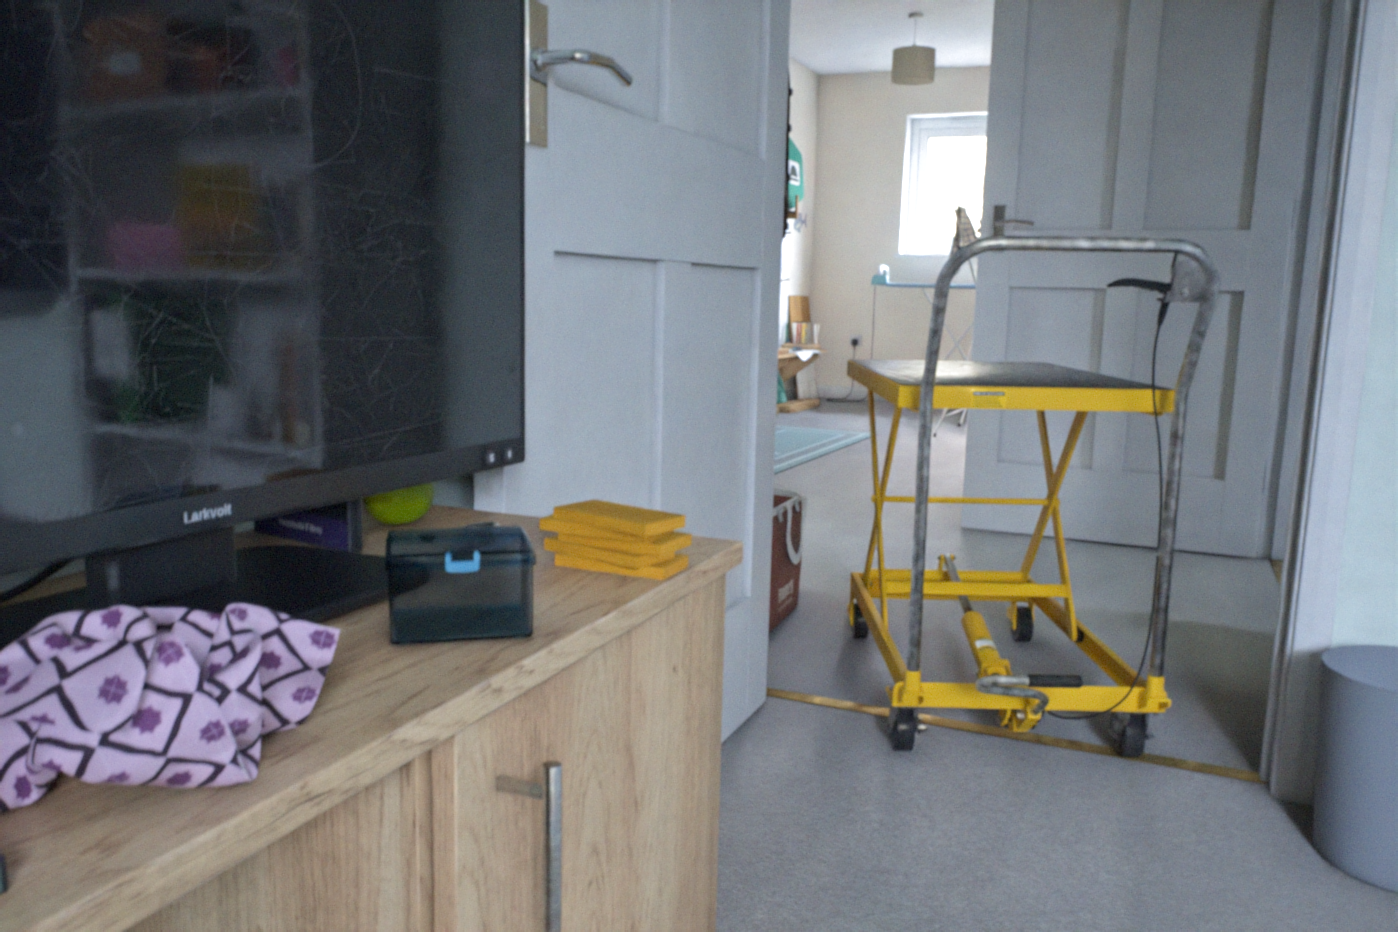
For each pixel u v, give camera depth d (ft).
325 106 2.562
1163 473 11.411
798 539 8.823
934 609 9.103
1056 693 5.953
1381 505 5.413
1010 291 11.775
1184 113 10.880
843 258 27.238
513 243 3.262
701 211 5.327
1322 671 5.118
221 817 1.540
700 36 5.251
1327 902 4.761
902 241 26.793
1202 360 11.118
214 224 2.319
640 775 2.885
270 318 2.475
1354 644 5.544
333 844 2.204
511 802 2.295
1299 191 10.665
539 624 2.460
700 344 5.570
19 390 1.981
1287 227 10.619
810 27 22.095
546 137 3.959
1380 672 5.384
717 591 3.284
